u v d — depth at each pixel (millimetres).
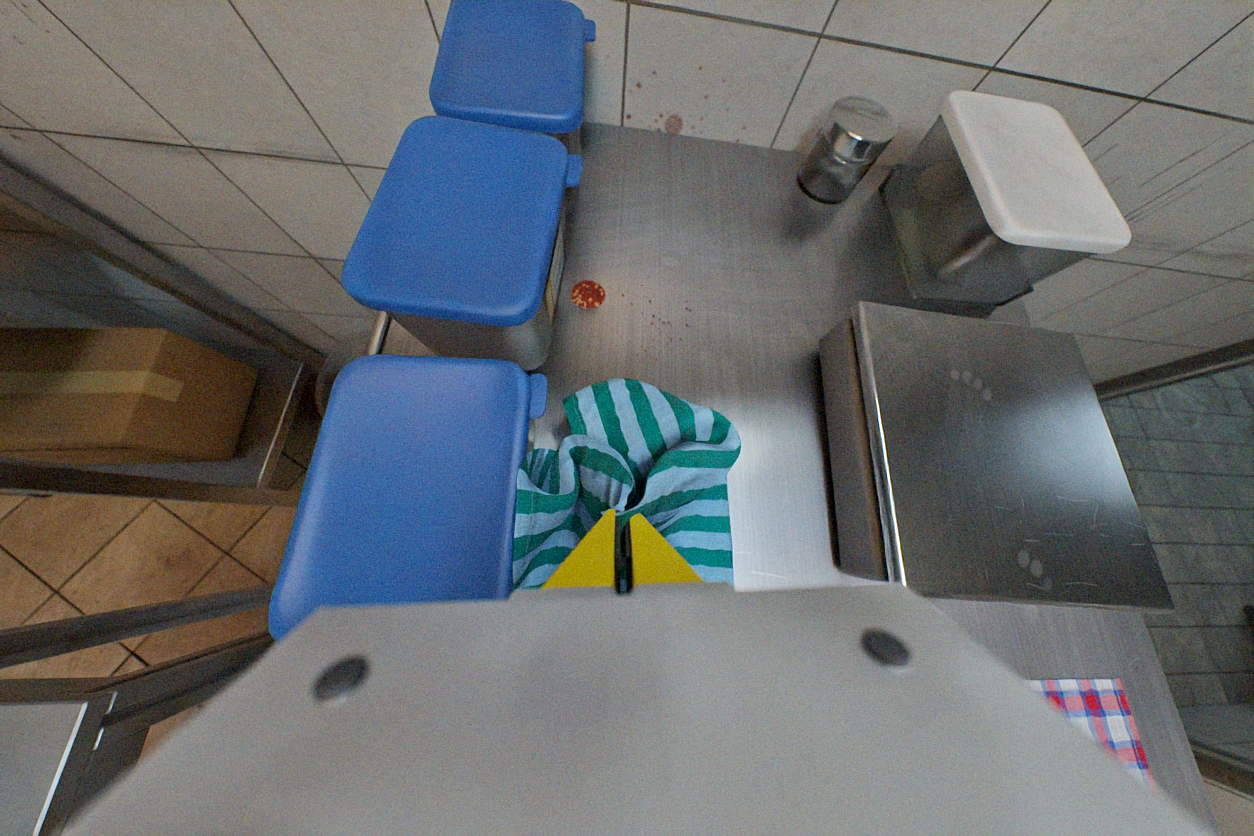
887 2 307
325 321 845
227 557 971
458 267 206
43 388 640
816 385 322
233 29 335
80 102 397
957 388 258
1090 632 278
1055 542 228
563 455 227
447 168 229
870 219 402
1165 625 1225
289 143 439
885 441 237
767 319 339
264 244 607
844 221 395
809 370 326
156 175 485
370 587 171
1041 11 308
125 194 515
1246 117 377
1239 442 1538
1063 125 331
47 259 654
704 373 312
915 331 271
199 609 584
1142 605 221
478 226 217
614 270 337
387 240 206
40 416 625
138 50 351
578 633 55
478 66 264
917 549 215
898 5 309
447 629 55
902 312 275
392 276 199
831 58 346
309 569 170
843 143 339
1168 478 1430
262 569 972
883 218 405
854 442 261
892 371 256
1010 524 228
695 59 350
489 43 274
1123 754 251
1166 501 1392
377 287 194
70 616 889
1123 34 320
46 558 921
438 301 194
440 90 248
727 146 413
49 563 918
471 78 259
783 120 401
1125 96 365
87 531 951
